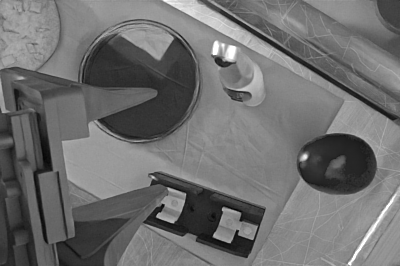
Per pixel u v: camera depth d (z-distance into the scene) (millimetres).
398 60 540
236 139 647
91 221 398
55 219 315
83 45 663
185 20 653
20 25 656
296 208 641
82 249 363
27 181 306
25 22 656
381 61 536
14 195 314
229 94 505
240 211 622
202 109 650
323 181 588
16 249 324
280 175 642
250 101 566
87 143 661
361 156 591
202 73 651
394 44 1180
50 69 665
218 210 624
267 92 645
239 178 646
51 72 665
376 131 635
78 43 663
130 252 656
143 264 655
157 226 593
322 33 540
